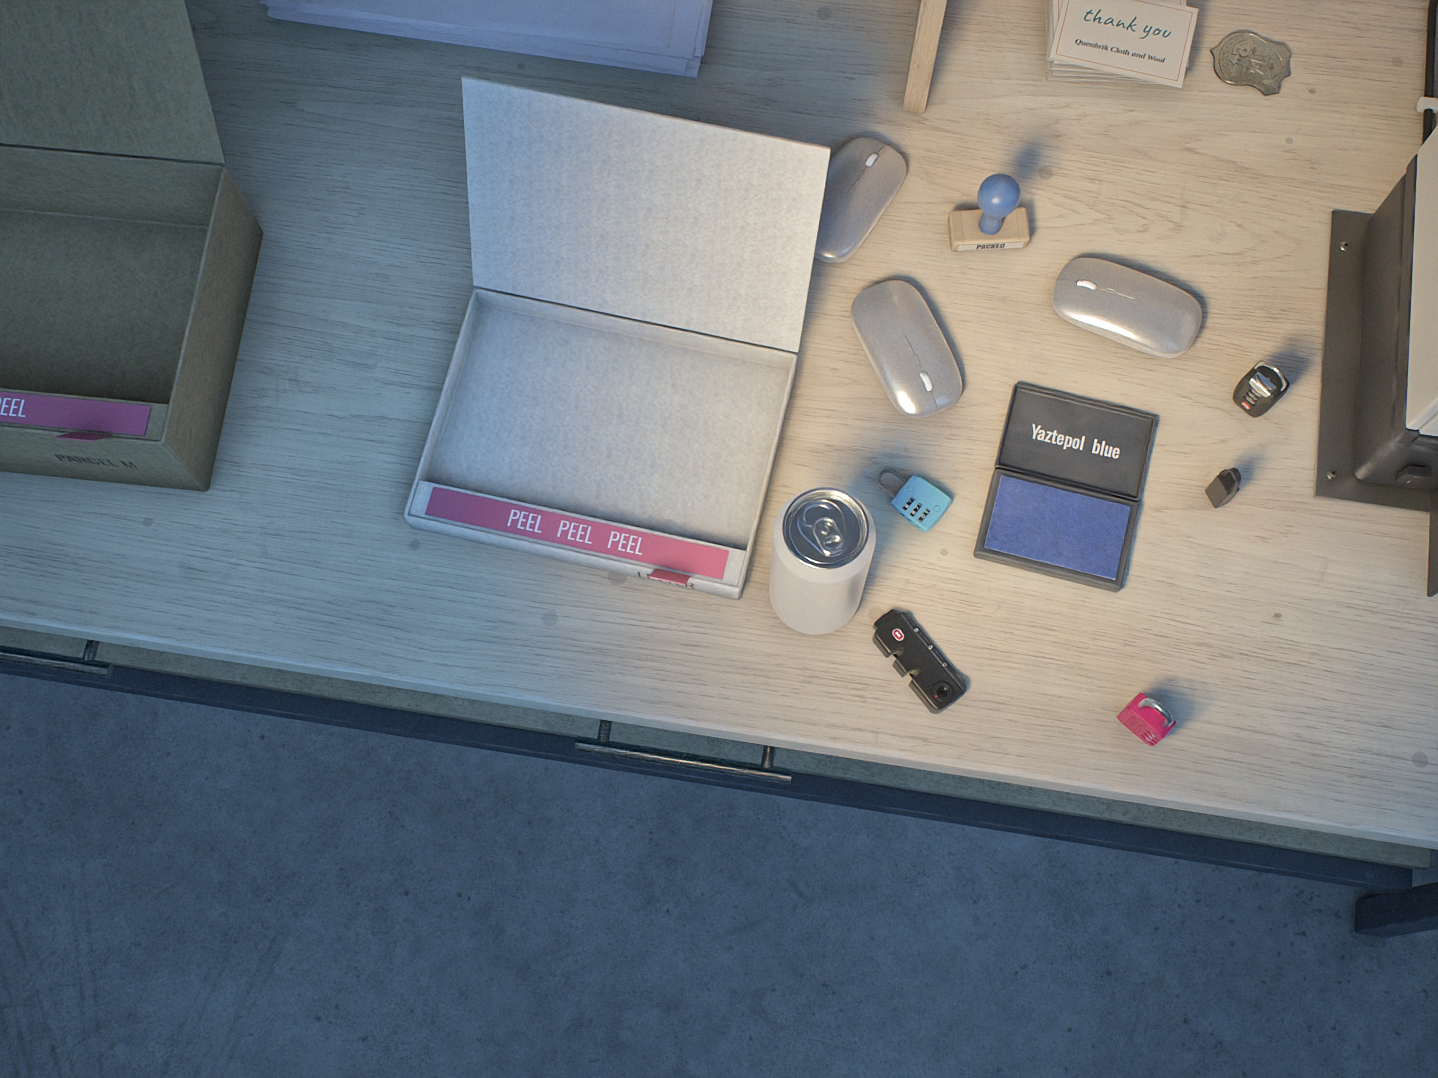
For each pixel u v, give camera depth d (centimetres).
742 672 116.7
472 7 130.0
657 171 110.8
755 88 130.9
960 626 117.5
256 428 122.8
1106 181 128.0
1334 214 126.4
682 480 120.8
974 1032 195.4
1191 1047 194.6
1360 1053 194.2
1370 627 117.1
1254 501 120.1
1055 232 126.7
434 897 200.9
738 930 199.3
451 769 205.6
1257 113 129.6
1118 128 129.4
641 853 202.2
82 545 120.2
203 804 204.7
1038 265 125.9
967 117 129.8
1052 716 115.5
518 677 116.8
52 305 125.7
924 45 121.3
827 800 187.4
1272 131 129.1
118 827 204.0
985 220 123.6
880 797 186.1
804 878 201.1
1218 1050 194.5
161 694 191.3
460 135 129.9
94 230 127.5
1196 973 197.1
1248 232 126.5
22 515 121.0
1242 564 118.6
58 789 205.5
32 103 115.4
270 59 132.2
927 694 114.8
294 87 131.4
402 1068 195.1
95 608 118.8
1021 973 197.4
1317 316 124.4
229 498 121.1
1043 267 125.9
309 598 118.8
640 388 123.0
